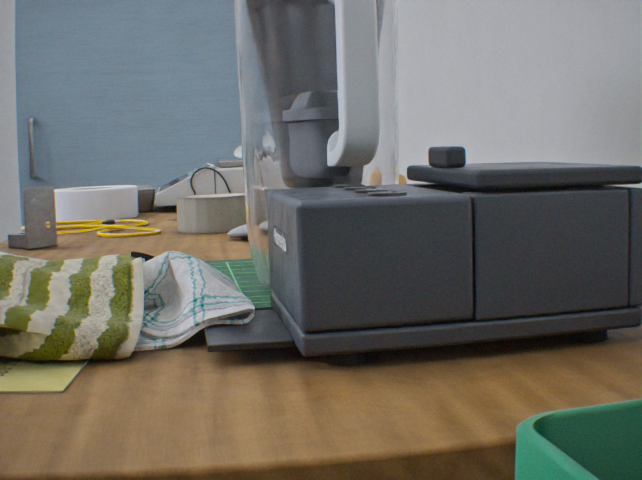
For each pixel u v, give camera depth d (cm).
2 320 43.2
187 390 39.9
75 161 297.7
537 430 14.0
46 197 104.5
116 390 40.0
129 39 297.7
